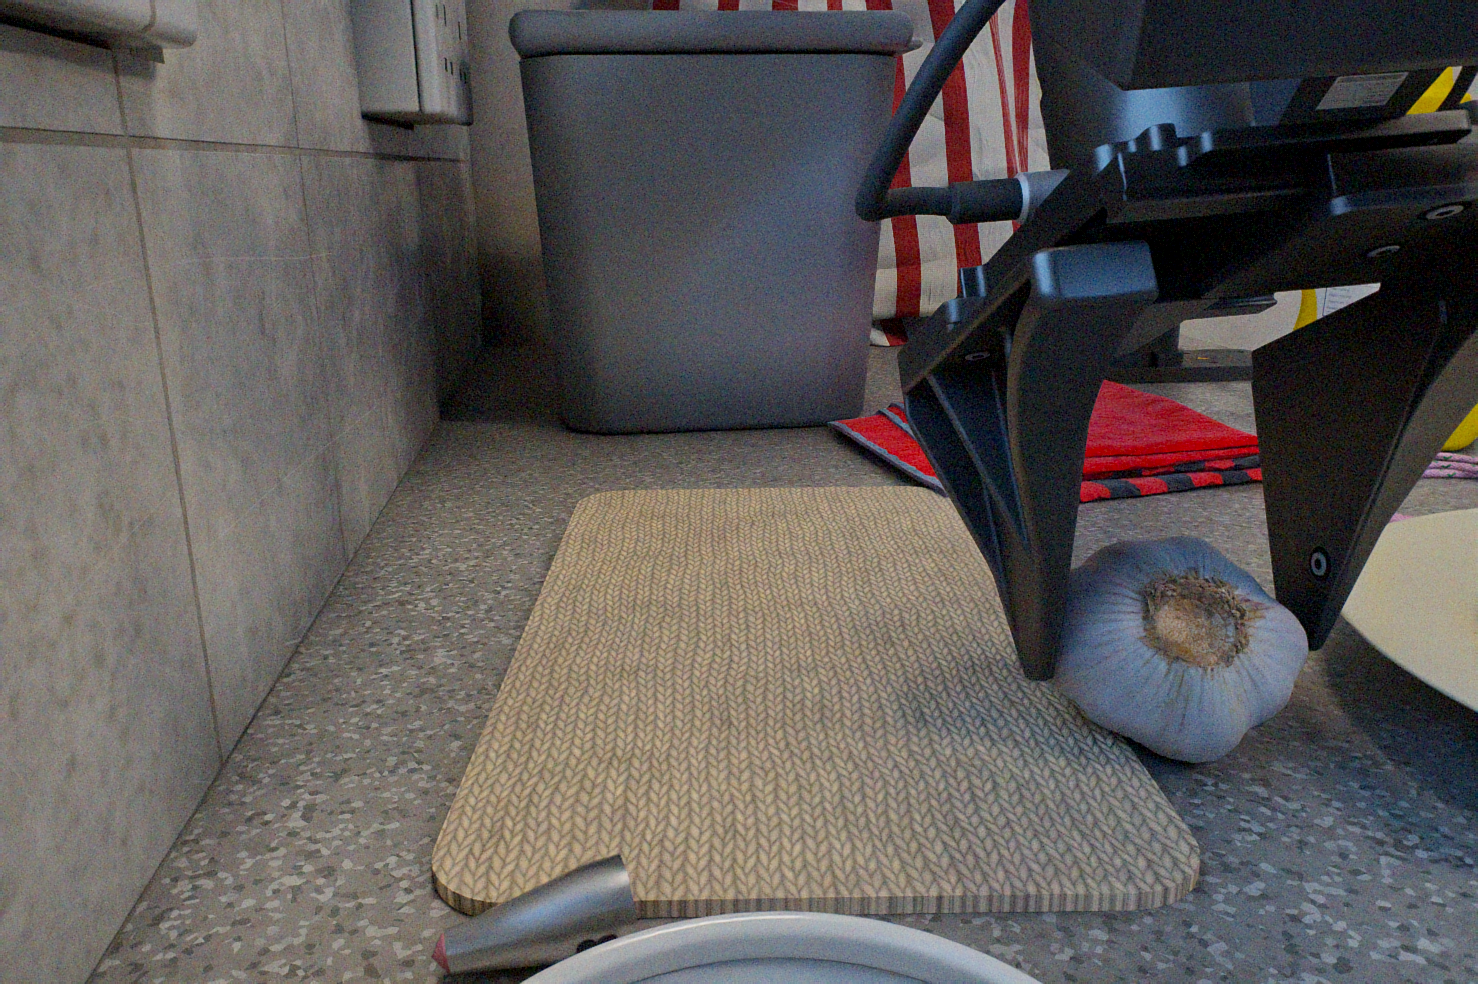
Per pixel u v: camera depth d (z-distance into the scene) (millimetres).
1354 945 217
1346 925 222
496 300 965
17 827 188
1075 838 244
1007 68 902
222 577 291
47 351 205
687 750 283
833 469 558
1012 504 264
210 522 284
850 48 581
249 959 217
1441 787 270
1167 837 244
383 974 212
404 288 581
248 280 323
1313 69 150
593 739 289
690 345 621
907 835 246
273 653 331
